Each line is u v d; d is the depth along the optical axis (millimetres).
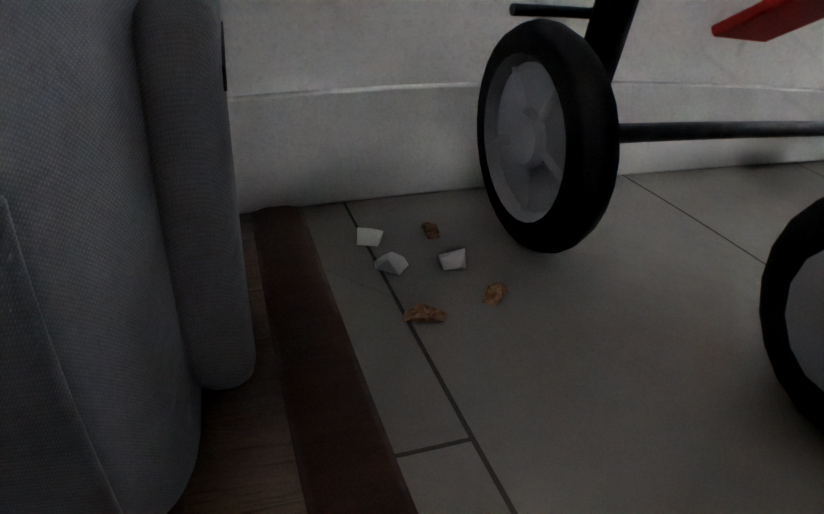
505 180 443
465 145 510
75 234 143
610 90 323
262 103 439
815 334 245
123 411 172
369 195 505
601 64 329
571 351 318
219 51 170
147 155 170
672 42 537
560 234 363
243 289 208
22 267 125
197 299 196
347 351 315
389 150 490
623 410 275
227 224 191
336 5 432
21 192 127
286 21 426
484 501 227
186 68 160
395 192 511
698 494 225
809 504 213
